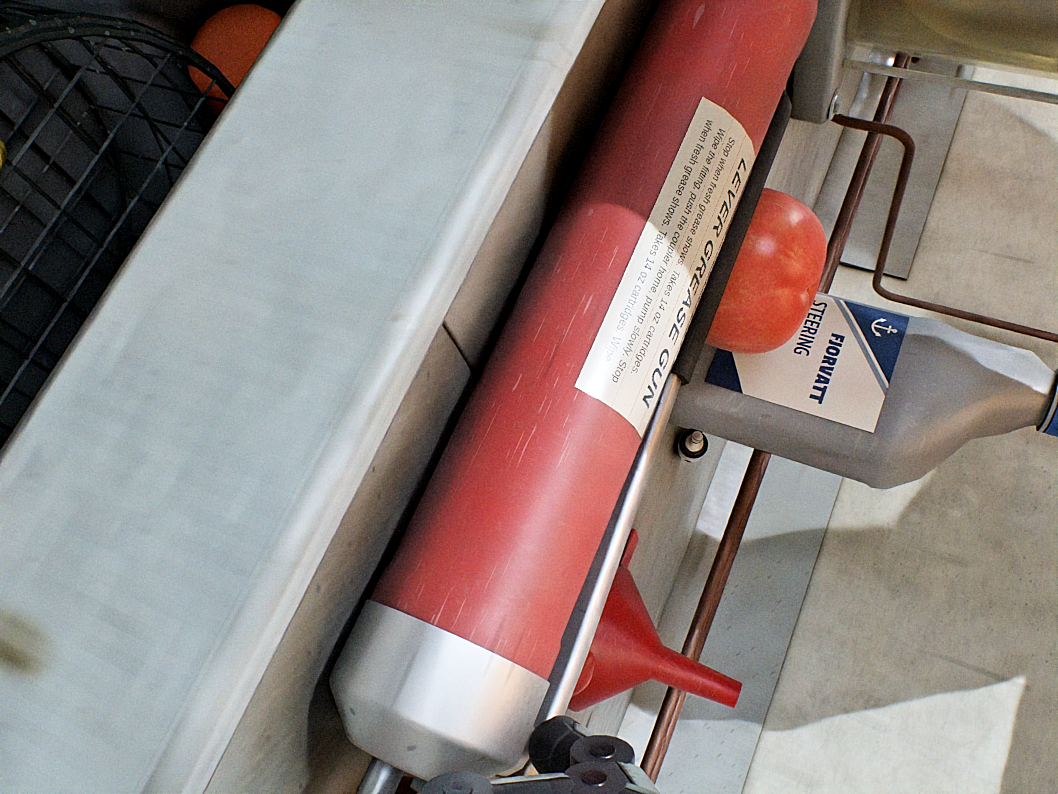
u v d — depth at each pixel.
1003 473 0.848
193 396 0.213
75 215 0.860
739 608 0.838
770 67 0.318
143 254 0.235
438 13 0.250
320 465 0.200
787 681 0.810
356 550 0.254
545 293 0.284
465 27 0.246
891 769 0.766
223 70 0.875
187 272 0.229
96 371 0.222
